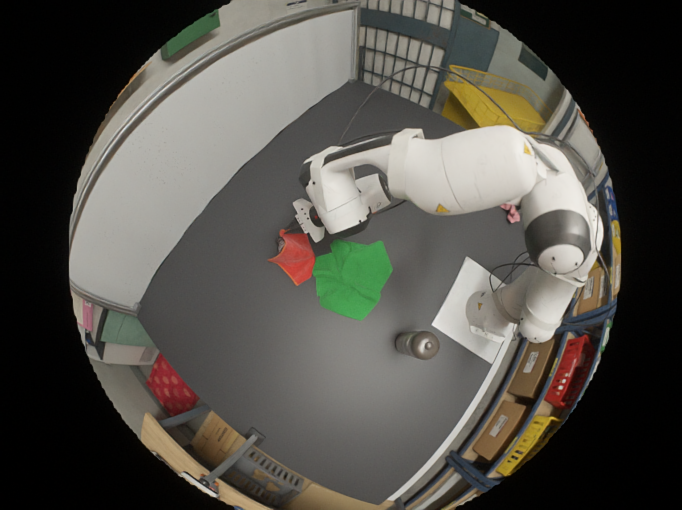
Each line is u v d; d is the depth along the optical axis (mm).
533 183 211
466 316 740
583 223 163
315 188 434
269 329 738
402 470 565
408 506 860
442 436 607
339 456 593
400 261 816
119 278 604
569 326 877
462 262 815
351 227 456
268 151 984
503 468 576
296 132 1022
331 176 422
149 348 1206
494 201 246
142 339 941
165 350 693
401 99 1123
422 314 755
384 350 718
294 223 671
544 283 352
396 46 1256
